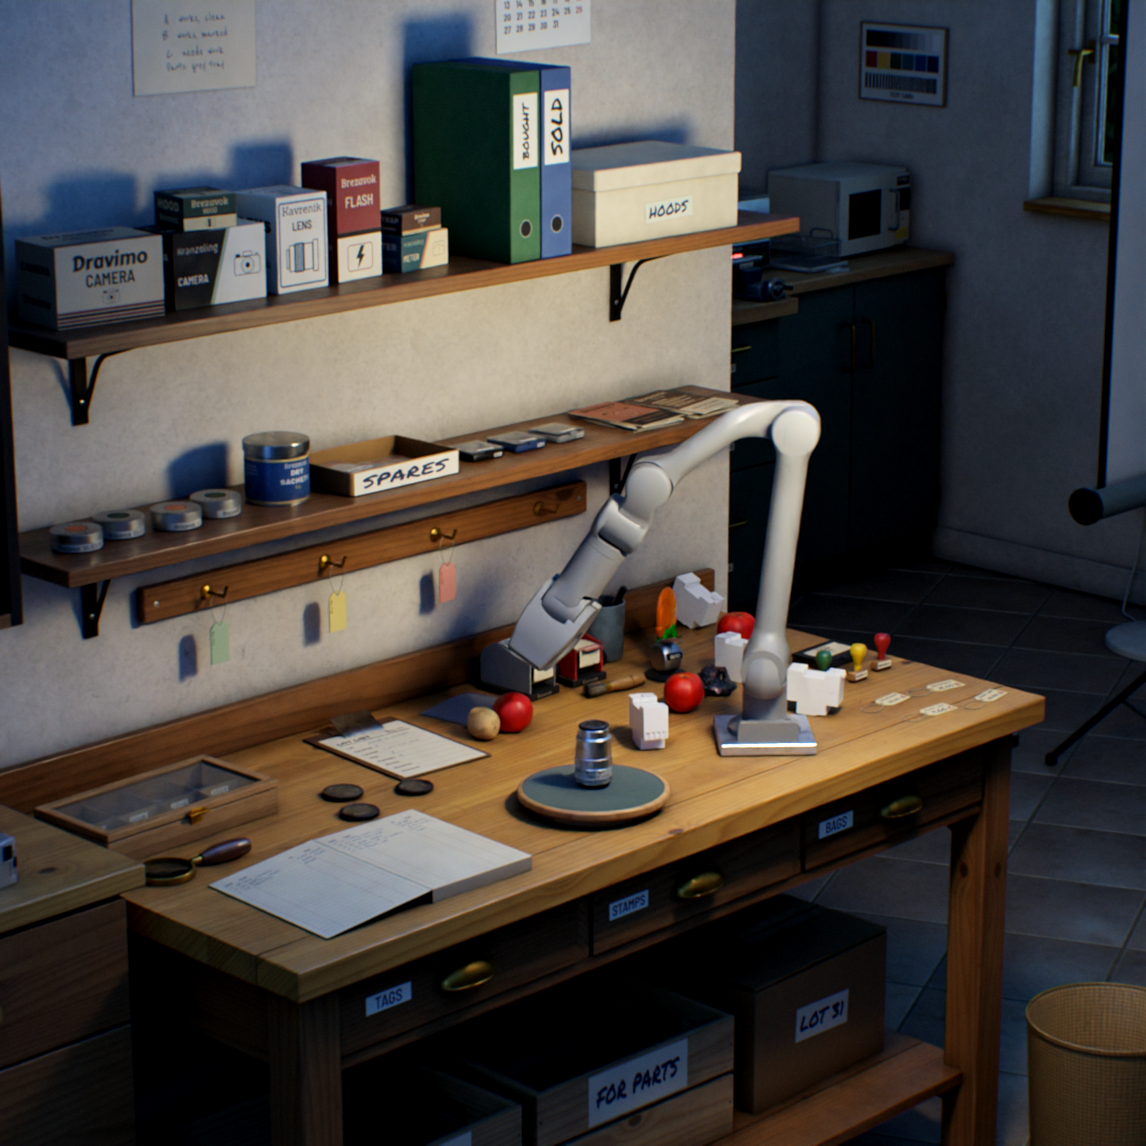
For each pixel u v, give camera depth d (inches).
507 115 164.34
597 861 152.53
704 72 187.46
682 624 193.44
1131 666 287.07
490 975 149.20
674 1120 172.25
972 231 313.58
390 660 176.70
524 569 184.39
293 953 141.00
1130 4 217.53
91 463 158.94
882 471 314.90
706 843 158.40
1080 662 288.33
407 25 168.99
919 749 170.58
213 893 148.37
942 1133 186.54
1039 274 308.55
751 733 168.45
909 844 240.82
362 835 154.04
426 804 160.74
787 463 164.99
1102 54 305.03
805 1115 178.33
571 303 182.87
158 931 146.21
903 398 315.09
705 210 177.30
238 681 169.35
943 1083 183.08
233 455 165.89
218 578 165.79
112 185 156.43
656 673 182.24
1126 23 217.62
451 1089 165.91
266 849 154.25
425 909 146.28
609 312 185.44
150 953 150.59
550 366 182.61
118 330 147.92
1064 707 274.91
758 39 316.23
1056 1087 177.60
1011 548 317.53
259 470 161.01
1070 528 312.09
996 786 179.31
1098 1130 176.84
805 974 179.67
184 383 162.42
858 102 321.03
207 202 153.23
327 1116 143.84
